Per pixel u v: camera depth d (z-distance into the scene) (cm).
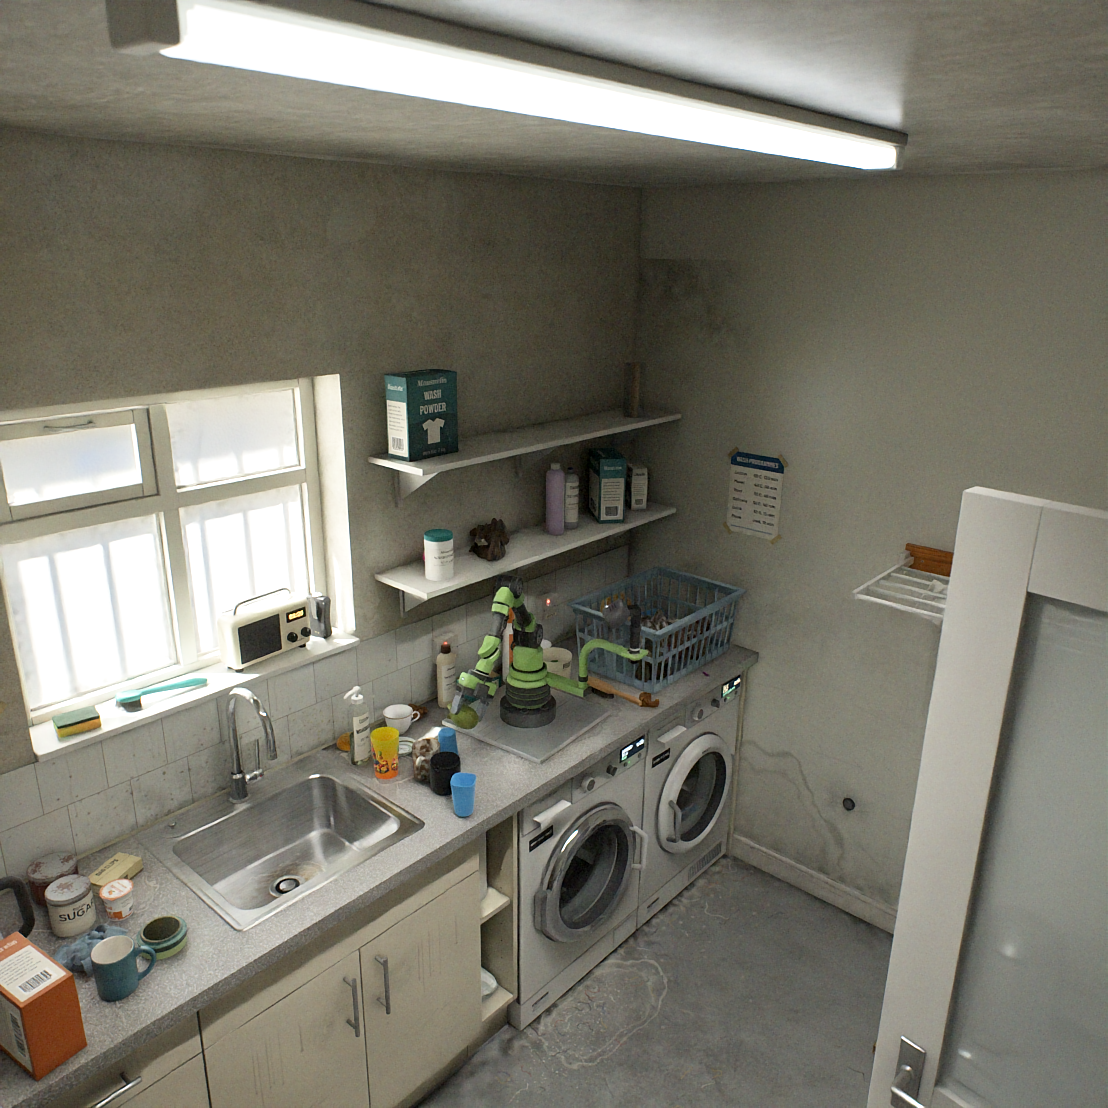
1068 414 252.8
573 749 272.5
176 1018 179.8
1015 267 253.4
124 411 221.8
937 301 269.2
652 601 354.6
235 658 246.2
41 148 184.4
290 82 127.1
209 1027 191.4
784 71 115.1
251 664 254.2
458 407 284.3
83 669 230.3
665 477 350.0
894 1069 156.3
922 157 219.0
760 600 334.0
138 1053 179.8
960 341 267.4
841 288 287.5
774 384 310.5
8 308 186.2
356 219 242.5
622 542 366.4
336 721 274.1
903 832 316.4
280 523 264.0
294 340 236.5
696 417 334.5
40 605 219.1
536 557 290.9
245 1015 198.0
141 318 206.4
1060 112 146.2
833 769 329.5
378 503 268.9
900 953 150.6
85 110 156.6
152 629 241.7
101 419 218.1
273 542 263.7
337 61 84.0
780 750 343.1
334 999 217.4
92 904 200.1
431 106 147.5
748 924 331.9
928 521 285.8
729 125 131.8
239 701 247.0
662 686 309.5
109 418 219.5
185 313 213.7
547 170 268.7
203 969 188.6
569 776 263.9
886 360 283.2
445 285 269.9
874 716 313.7
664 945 321.5
